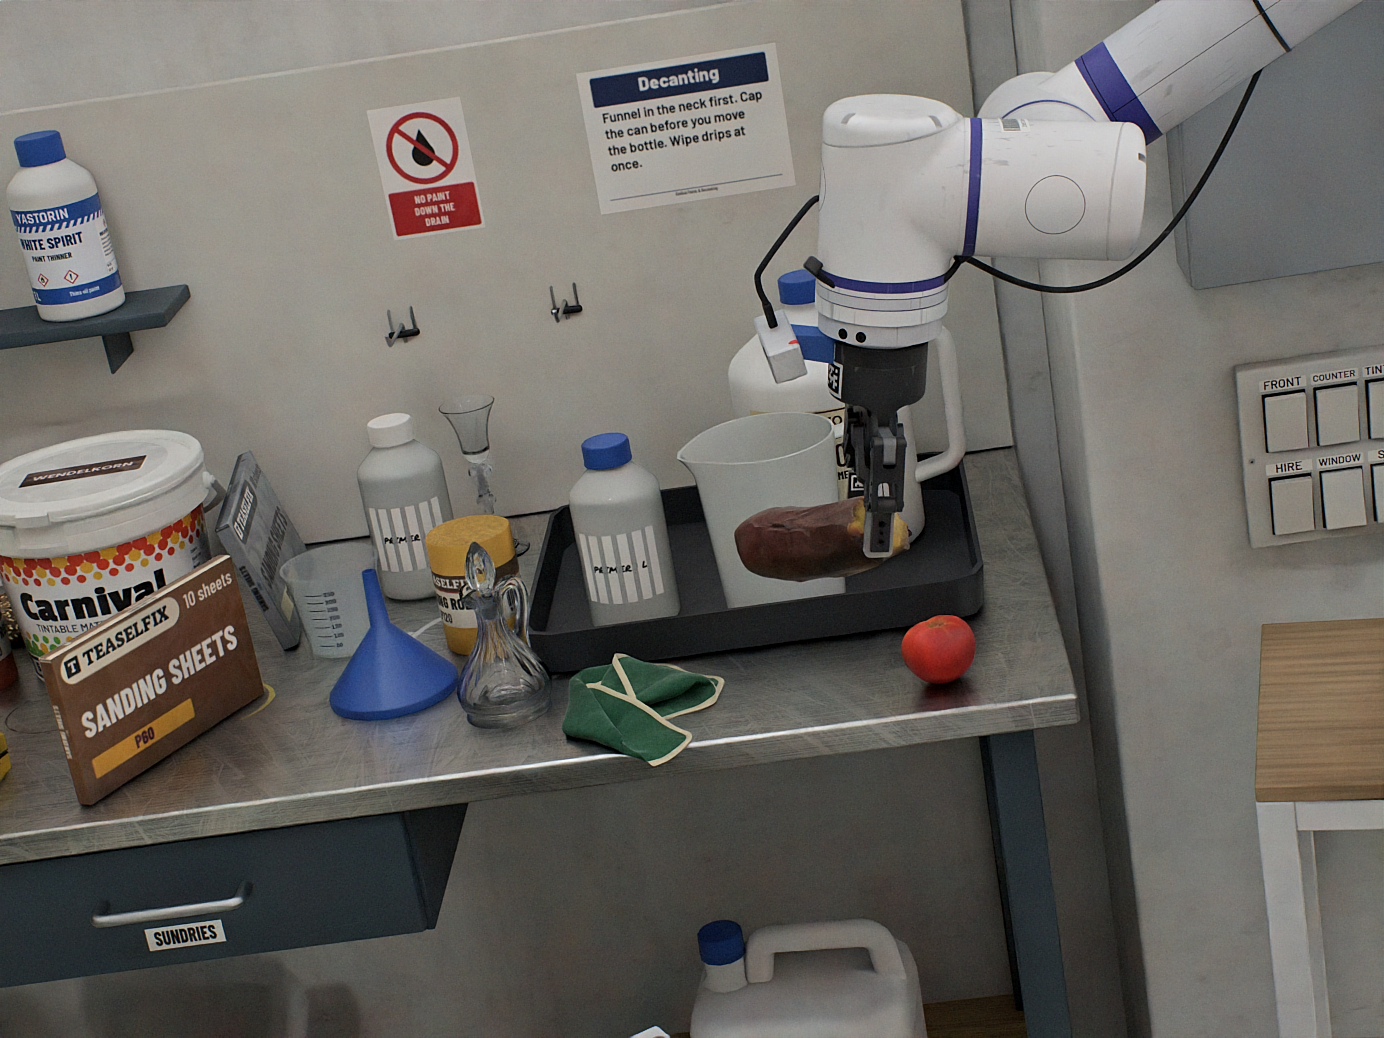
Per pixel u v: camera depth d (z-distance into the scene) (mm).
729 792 2906
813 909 2959
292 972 3017
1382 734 2097
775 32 2555
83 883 2225
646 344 2681
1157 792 2463
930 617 2287
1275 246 2156
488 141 2608
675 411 2708
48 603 2446
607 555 2344
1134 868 2496
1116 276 1970
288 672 2442
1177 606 2390
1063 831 2908
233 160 2626
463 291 2668
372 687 2303
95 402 2730
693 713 2197
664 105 2586
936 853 2925
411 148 2613
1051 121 1803
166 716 2292
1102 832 2906
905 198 1780
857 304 1816
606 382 2699
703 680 2212
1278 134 2121
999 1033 2877
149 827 2189
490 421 2720
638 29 2559
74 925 2241
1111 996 2985
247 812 2180
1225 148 2127
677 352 2683
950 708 2122
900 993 2513
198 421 2734
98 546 2407
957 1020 2916
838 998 2510
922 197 1779
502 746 2198
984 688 2148
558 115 2595
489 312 2675
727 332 2673
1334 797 2035
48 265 2571
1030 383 2710
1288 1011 2121
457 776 2161
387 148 2614
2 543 2421
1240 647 2403
